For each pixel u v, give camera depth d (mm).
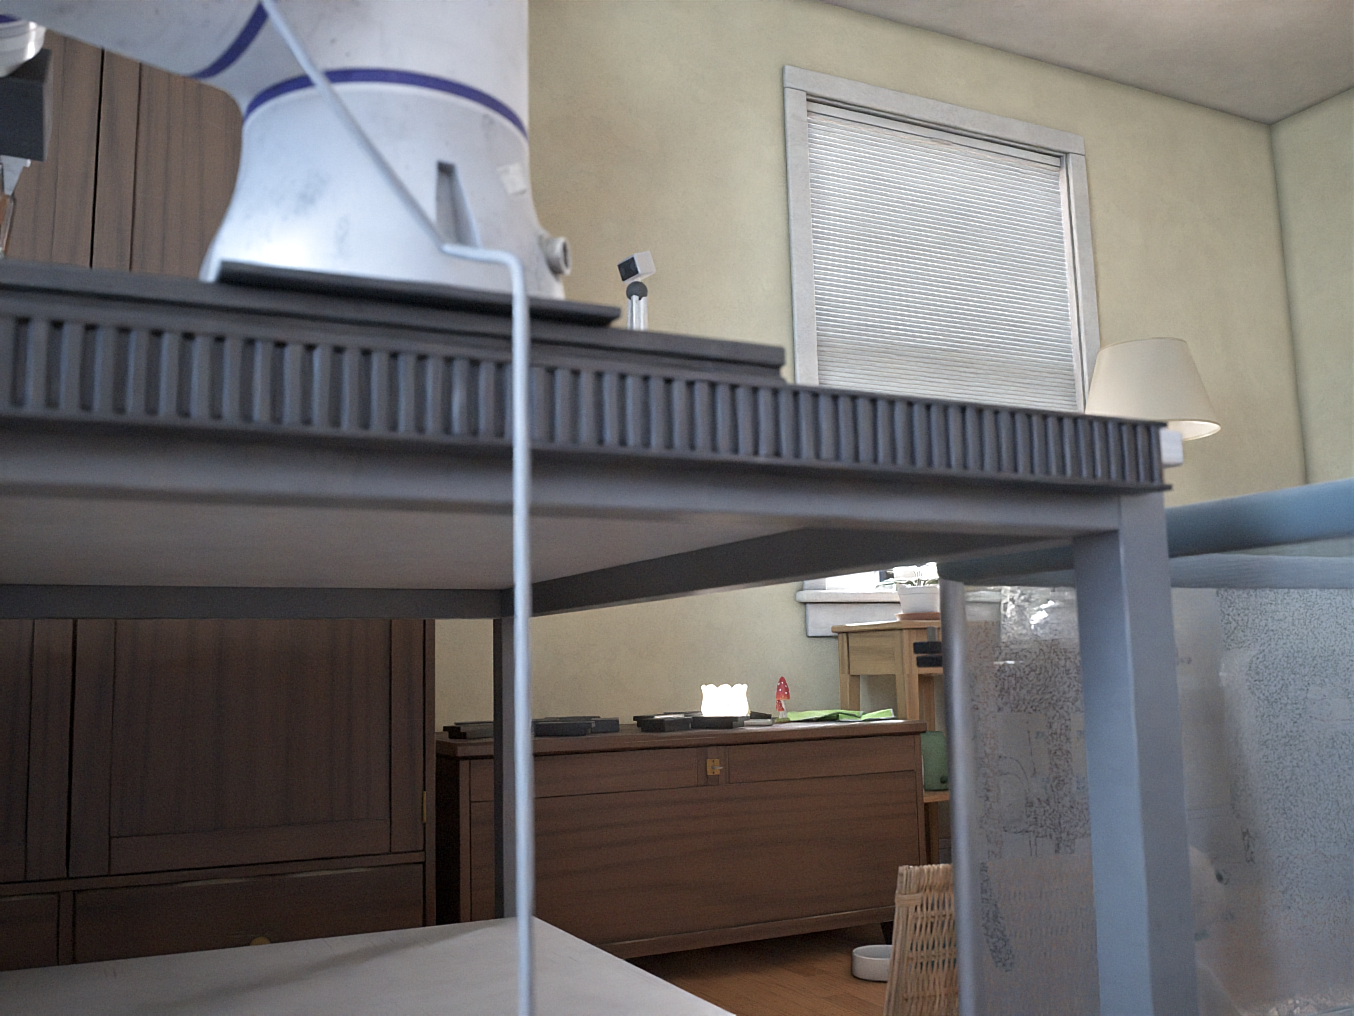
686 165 3081
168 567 1388
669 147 3066
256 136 625
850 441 646
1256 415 3939
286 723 1895
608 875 2242
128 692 1799
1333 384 3933
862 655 2912
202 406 499
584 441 575
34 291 519
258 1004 1354
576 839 2223
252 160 623
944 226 3474
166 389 494
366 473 567
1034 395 3538
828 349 3228
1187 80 3841
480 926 1758
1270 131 4176
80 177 1857
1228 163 4048
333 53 606
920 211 3439
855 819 2496
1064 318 3633
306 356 524
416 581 1681
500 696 1868
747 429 617
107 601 1628
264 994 1397
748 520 686
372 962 1547
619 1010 1309
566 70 2963
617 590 1491
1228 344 3923
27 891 1701
